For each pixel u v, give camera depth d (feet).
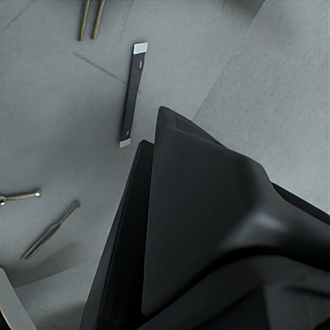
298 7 1.026
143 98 0.820
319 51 1.013
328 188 1.078
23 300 1.214
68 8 0.450
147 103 0.851
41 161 0.705
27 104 0.549
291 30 1.080
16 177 0.673
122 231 0.214
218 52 0.900
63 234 1.067
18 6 0.373
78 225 1.102
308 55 1.053
